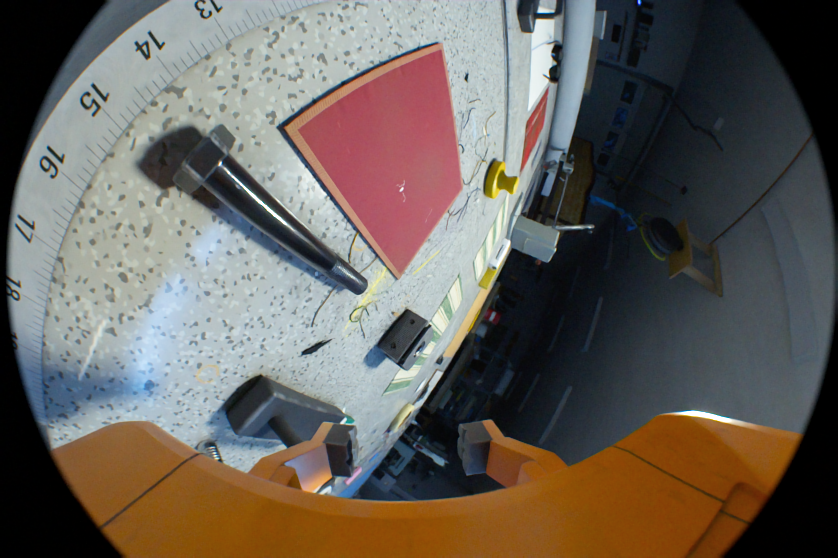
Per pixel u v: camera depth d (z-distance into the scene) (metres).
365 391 0.288
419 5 0.079
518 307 9.655
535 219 2.200
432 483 3.413
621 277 3.008
